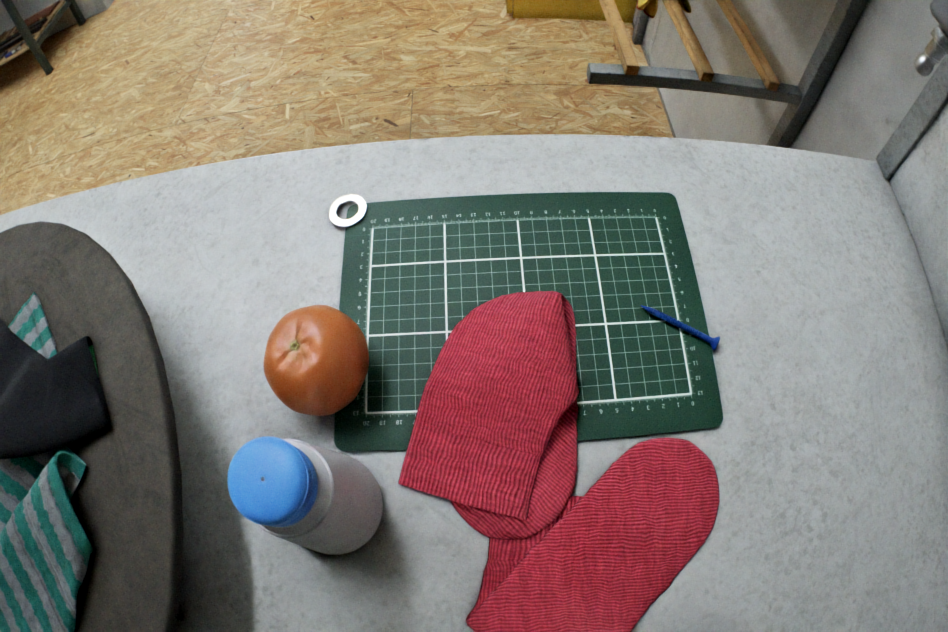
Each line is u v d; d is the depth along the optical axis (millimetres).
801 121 771
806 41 707
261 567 294
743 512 302
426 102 1492
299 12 1724
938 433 311
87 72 1725
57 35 1944
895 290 359
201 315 360
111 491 244
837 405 325
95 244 308
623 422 324
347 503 251
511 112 1469
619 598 281
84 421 249
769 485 307
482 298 357
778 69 825
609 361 339
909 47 457
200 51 1675
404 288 361
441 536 303
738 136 1048
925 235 359
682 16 756
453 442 316
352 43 1621
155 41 1747
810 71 679
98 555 229
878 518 291
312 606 286
